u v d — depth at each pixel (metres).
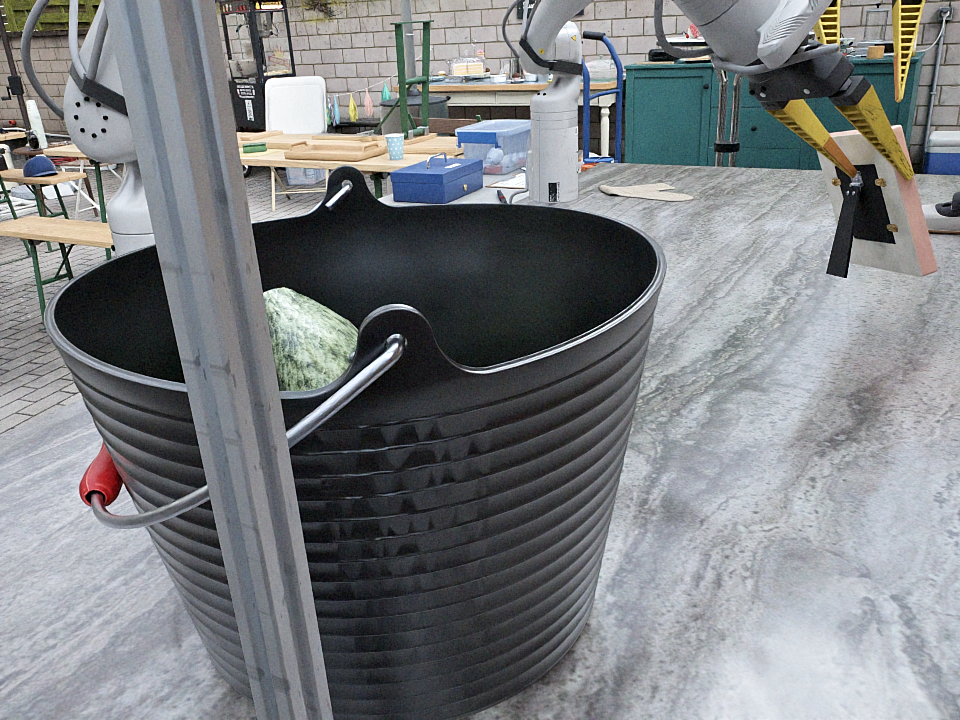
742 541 0.577
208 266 0.224
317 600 0.373
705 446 0.703
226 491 0.259
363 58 7.351
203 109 0.219
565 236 0.559
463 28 6.765
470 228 0.607
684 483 0.651
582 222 0.543
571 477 0.386
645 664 0.475
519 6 6.446
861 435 0.705
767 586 0.532
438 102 4.547
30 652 0.514
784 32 0.665
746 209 1.482
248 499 0.252
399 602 0.375
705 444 0.706
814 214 1.420
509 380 0.327
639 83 5.634
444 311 0.626
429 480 0.340
